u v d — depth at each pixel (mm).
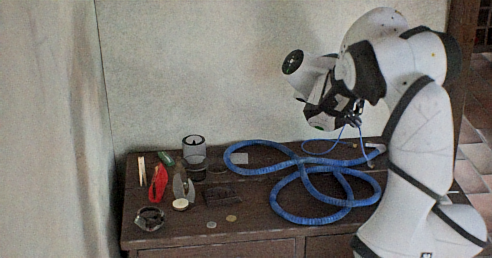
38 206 979
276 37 1887
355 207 1755
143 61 1880
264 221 1709
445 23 1921
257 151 2000
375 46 1229
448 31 1918
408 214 1222
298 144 2031
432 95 1172
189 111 1968
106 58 1864
